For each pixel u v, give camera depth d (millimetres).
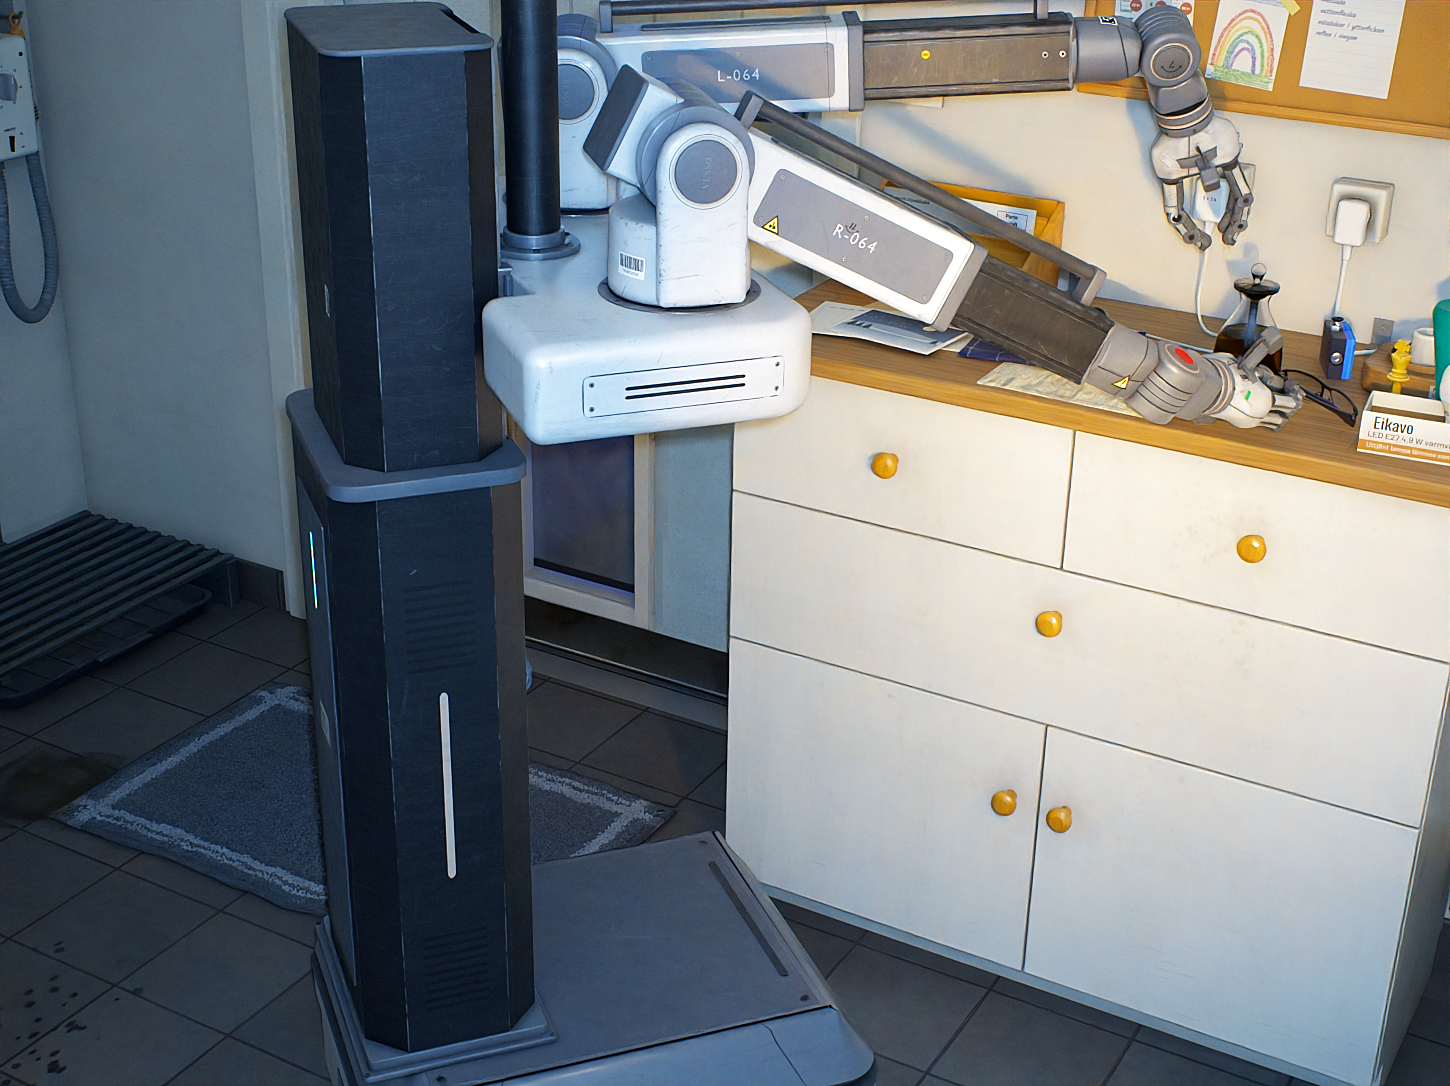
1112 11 2493
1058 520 2337
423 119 1743
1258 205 2499
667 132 1703
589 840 2970
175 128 3385
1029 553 2373
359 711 1951
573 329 1720
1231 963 2432
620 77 1765
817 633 2572
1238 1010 2451
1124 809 2432
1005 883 2562
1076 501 2317
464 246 1802
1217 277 2559
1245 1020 2451
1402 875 2276
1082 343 1929
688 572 3309
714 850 2500
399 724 1945
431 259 1795
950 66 2037
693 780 3155
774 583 2578
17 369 3626
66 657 3481
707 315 1762
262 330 3450
